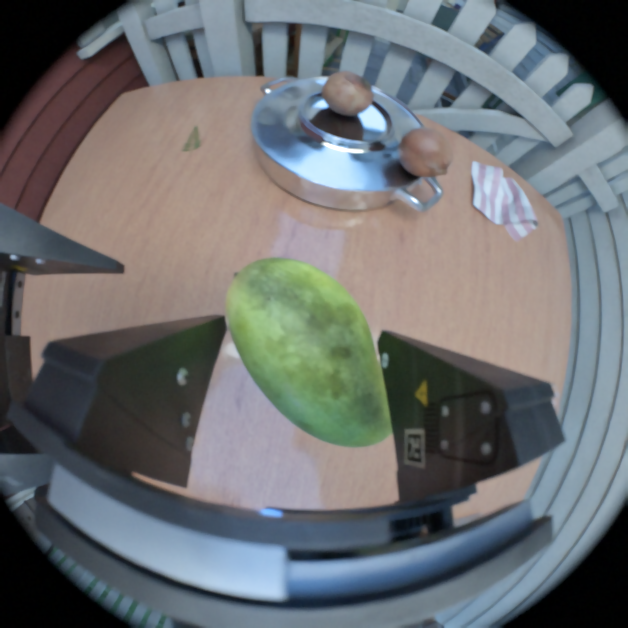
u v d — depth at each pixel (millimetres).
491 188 351
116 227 284
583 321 454
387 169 273
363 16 196
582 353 436
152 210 293
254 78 335
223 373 288
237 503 271
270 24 252
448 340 324
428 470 62
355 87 207
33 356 237
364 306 314
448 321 326
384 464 299
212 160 310
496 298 341
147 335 57
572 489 260
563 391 483
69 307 262
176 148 305
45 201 288
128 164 293
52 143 212
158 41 227
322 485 287
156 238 291
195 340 84
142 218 291
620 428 184
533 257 366
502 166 383
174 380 67
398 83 393
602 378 322
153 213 293
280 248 309
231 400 286
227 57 322
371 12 180
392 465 300
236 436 282
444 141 206
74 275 268
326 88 219
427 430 68
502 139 929
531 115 259
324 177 262
